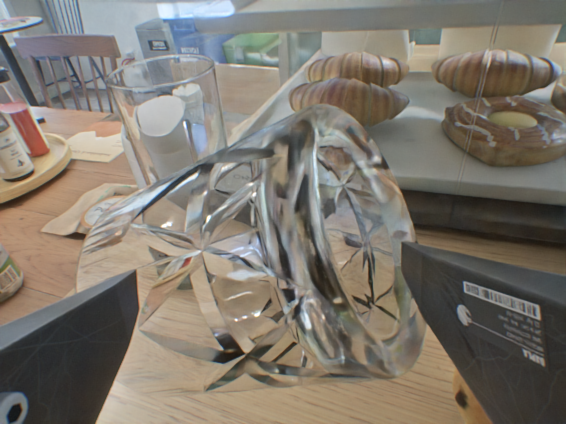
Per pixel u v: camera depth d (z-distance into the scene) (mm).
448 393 216
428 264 95
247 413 217
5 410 60
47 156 880
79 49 1381
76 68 3861
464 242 313
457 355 89
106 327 91
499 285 72
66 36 1366
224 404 222
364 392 221
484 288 75
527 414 70
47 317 76
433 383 222
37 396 69
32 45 1409
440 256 92
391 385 223
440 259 89
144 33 2921
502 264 81
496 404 78
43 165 844
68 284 572
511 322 70
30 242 665
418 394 217
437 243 315
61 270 599
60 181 834
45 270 602
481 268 79
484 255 300
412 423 205
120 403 229
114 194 694
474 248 307
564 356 60
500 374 75
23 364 67
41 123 1126
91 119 1126
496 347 75
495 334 74
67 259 619
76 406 79
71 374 78
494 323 74
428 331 249
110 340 92
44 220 716
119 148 936
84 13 3445
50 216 726
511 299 69
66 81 3573
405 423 206
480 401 83
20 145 778
